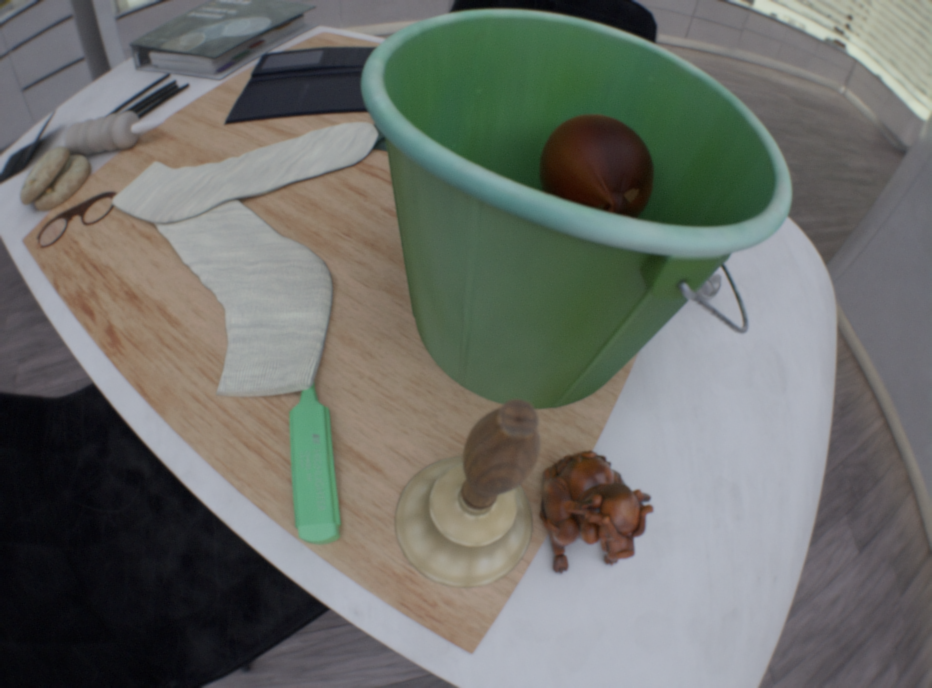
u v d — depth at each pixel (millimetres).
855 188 2043
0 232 378
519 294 200
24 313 1161
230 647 422
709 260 151
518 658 231
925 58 2004
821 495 1041
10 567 293
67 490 474
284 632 460
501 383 286
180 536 513
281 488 275
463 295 225
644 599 252
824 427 375
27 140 490
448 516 221
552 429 309
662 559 266
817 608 860
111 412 570
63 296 335
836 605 856
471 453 155
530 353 242
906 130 2609
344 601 243
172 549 501
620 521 214
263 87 518
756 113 2279
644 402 326
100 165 439
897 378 1087
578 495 254
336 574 251
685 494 290
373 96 172
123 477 539
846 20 2600
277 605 466
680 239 142
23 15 1076
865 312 1203
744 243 148
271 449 287
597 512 224
